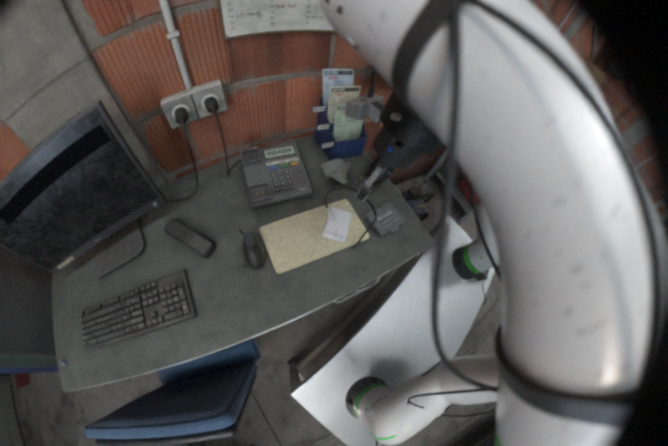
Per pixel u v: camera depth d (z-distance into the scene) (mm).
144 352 421
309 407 520
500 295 1215
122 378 382
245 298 492
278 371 1055
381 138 255
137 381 957
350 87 504
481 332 1104
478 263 585
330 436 885
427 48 52
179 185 633
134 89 333
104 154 296
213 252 538
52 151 208
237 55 384
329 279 515
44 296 456
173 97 391
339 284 511
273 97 556
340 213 544
